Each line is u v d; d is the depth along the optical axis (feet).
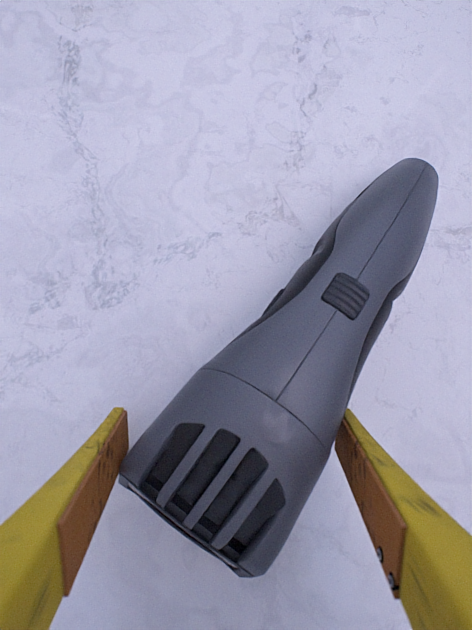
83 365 0.559
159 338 0.578
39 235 0.607
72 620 0.476
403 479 0.354
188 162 0.662
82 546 0.347
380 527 0.346
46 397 0.544
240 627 0.487
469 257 0.652
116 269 0.601
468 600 0.239
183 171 0.656
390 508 0.325
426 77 0.751
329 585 0.507
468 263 0.649
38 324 0.570
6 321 0.568
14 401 0.539
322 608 0.499
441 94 0.743
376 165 0.688
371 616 0.501
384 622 0.500
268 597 0.498
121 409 0.490
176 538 0.509
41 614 0.279
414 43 0.773
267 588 0.501
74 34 0.717
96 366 0.560
